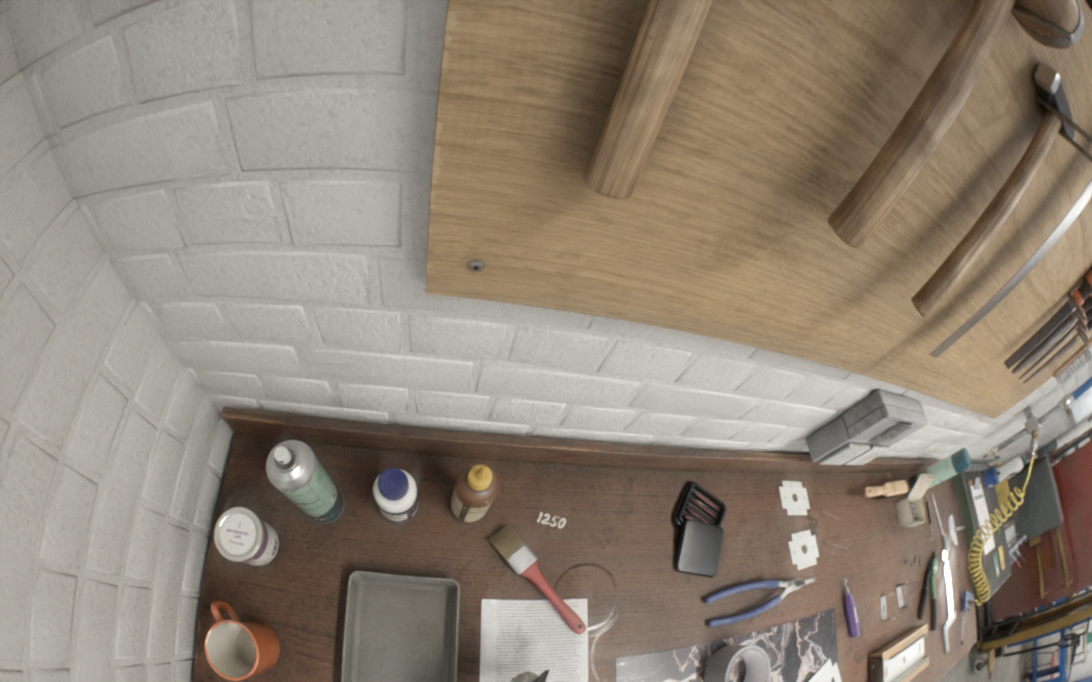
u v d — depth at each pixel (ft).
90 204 0.753
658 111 0.534
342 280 1.158
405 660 1.636
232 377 1.660
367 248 1.063
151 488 1.356
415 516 1.992
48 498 0.751
